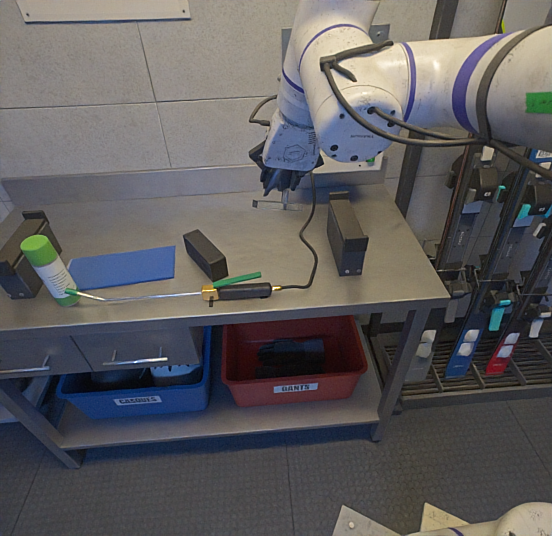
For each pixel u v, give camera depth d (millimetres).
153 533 1318
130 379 1390
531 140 321
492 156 1030
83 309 912
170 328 928
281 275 987
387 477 1435
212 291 896
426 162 1321
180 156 1237
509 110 325
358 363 1388
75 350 957
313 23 465
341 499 1382
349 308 911
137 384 1419
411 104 435
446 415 1615
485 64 355
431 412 1627
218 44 1030
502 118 338
